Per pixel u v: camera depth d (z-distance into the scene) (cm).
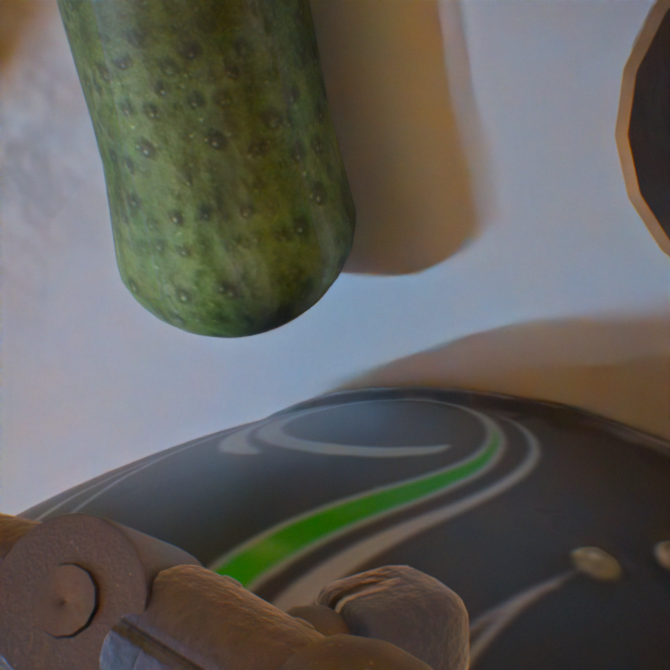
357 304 40.2
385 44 36.0
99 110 34.3
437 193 37.4
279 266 35.1
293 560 30.0
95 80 33.9
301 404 41.6
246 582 29.5
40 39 40.8
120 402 46.3
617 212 35.4
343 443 35.4
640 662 29.2
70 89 41.2
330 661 14.7
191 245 34.8
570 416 38.0
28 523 16.8
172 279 35.3
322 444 35.3
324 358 41.7
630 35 33.1
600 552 31.4
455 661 19.7
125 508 33.0
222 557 30.3
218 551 30.5
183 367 44.3
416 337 39.9
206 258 34.9
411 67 36.0
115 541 15.8
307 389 42.5
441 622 19.4
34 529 16.1
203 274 35.0
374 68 36.5
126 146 34.2
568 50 34.0
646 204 28.1
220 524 31.4
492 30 34.6
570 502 33.3
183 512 32.2
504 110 35.4
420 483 33.1
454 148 36.6
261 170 34.3
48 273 45.0
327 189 35.6
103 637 15.5
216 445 36.5
